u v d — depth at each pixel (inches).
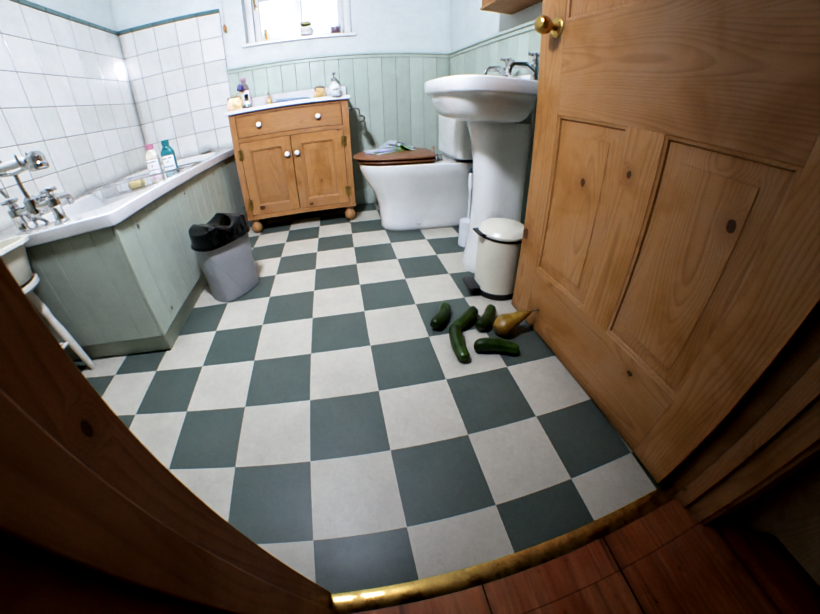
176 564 5.03
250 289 54.56
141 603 4.10
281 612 9.15
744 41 11.34
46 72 35.19
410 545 21.66
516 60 46.05
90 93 46.31
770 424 14.19
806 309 11.52
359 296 51.98
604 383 30.19
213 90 66.38
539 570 19.05
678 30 14.66
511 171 47.43
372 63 71.49
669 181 19.50
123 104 57.57
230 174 72.22
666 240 20.83
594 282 30.15
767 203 12.95
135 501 4.97
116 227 29.80
